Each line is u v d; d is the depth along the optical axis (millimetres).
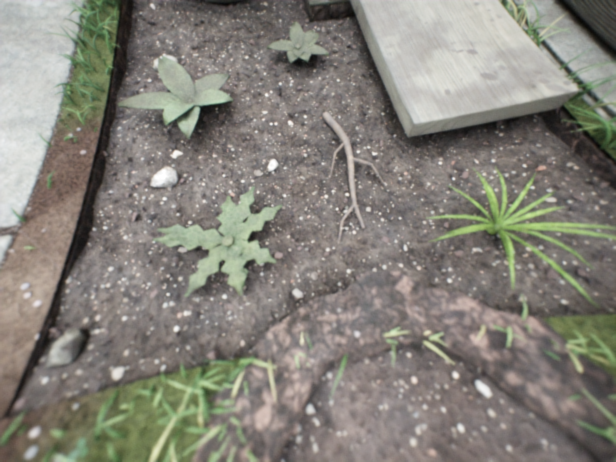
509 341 256
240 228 326
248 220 327
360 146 418
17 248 313
